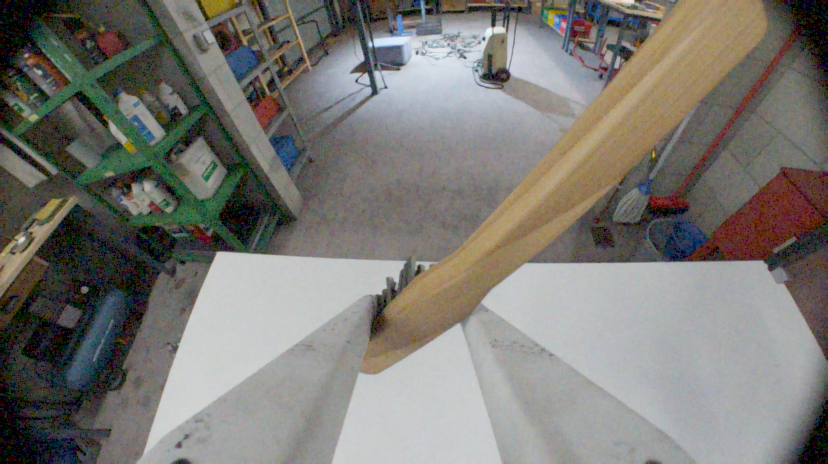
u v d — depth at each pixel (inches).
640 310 14.06
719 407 9.56
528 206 2.97
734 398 9.53
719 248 21.13
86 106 33.17
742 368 10.26
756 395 9.19
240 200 59.84
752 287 12.80
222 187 44.68
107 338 41.05
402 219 60.58
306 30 153.34
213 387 14.37
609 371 12.48
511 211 3.19
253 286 18.82
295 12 136.53
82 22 21.84
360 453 11.89
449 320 4.54
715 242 22.03
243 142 44.51
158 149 28.80
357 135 82.58
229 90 37.96
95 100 19.23
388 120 85.45
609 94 2.23
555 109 80.98
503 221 3.26
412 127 81.16
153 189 38.07
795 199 12.71
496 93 89.72
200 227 52.07
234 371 15.02
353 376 3.57
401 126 82.26
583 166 2.51
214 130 41.85
